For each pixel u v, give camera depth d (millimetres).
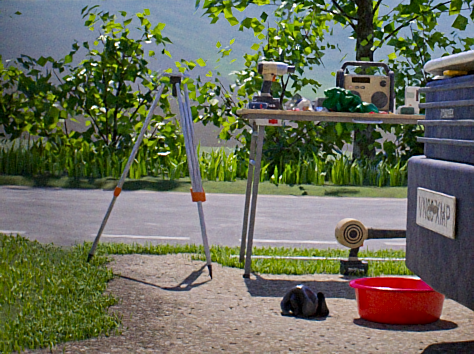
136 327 4376
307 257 6743
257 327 4499
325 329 4510
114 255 6689
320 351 4055
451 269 3447
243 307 4985
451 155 3643
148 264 6344
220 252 6944
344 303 5206
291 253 7180
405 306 4648
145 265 6294
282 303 4827
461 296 3331
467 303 3270
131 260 6489
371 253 7286
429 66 3975
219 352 3966
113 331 4265
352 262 6215
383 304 4662
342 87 6443
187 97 6186
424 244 3832
